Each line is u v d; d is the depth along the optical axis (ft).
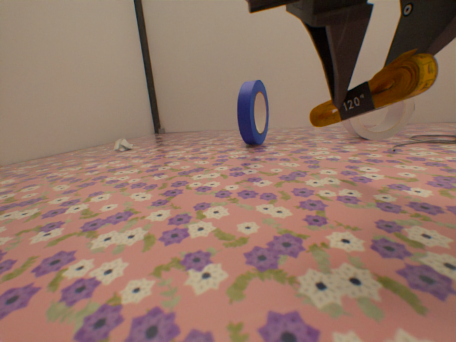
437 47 0.420
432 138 1.172
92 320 0.267
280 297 0.279
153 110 2.728
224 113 2.441
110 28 2.123
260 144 1.381
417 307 0.249
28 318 0.275
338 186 0.623
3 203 0.703
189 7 2.240
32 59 1.529
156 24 2.431
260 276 0.317
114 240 0.440
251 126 1.207
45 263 0.383
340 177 0.694
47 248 0.429
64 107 1.748
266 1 0.389
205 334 0.240
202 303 0.280
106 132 2.130
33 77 1.539
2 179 1.034
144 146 1.736
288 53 2.027
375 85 0.478
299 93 2.093
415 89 0.414
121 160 1.253
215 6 2.143
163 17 2.376
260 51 2.112
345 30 0.362
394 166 0.758
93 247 0.421
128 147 1.631
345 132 1.626
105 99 2.104
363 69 1.847
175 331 0.246
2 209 0.652
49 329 0.258
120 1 2.220
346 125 1.333
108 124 2.148
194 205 0.577
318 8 0.349
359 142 1.219
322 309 0.258
